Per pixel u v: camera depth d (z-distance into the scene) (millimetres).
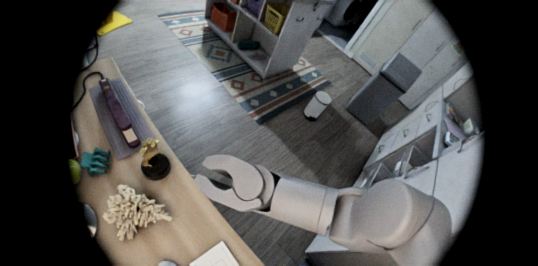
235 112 1653
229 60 2012
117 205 363
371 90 1980
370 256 705
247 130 1593
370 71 3167
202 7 2488
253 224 1199
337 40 3544
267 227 1220
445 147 896
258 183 244
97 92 521
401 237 134
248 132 1585
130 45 1641
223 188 290
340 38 3679
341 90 2513
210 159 291
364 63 3169
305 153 1683
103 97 522
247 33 2066
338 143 1912
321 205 219
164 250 389
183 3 2391
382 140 1950
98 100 510
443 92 1464
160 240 397
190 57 1834
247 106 1737
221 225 466
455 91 1254
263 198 247
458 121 1225
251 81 1949
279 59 1875
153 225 409
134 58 1575
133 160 469
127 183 434
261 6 1578
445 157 754
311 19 1683
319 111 1854
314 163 1657
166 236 407
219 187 278
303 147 1713
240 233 1141
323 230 217
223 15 2012
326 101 1762
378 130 2317
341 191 229
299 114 1941
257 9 1614
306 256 1183
